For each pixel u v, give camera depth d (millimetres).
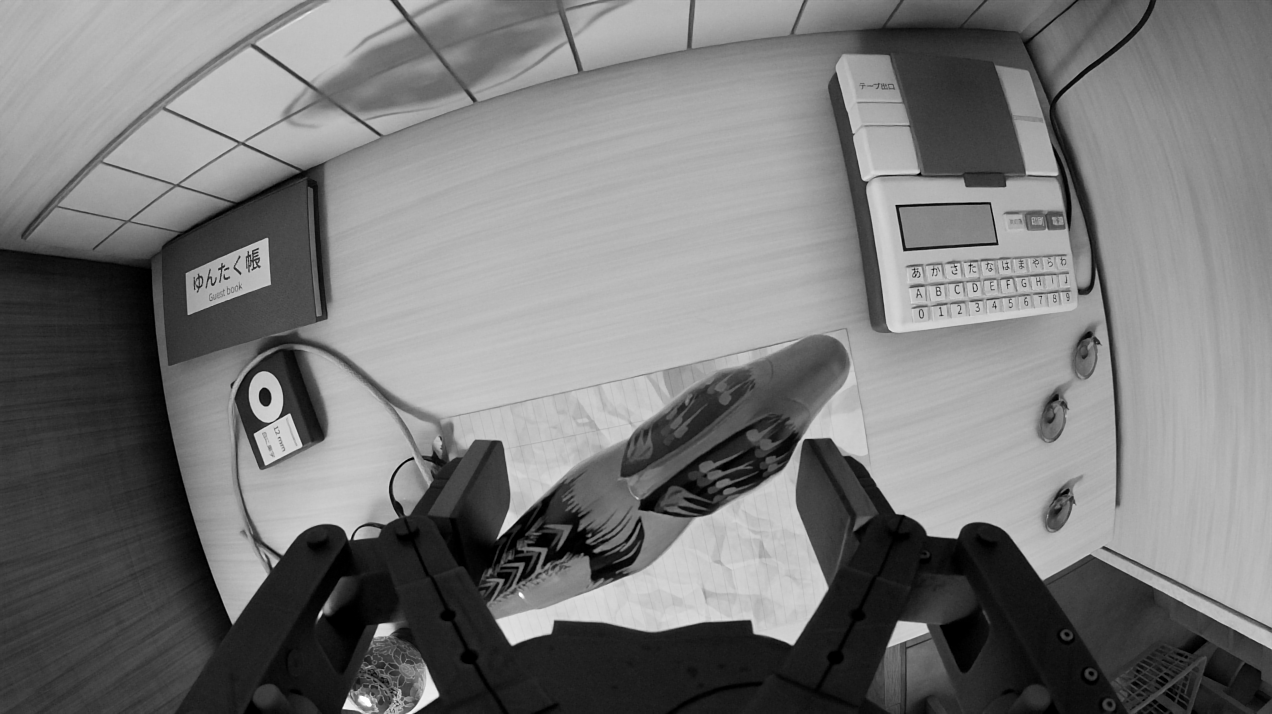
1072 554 331
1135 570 319
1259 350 178
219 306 351
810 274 341
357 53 241
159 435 389
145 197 271
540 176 350
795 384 122
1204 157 197
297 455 366
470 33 260
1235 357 203
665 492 108
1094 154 322
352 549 90
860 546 84
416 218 356
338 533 87
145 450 364
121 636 258
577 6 264
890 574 76
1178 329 265
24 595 175
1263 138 140
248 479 370
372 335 359
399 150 356
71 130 164
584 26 285
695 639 69
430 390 357
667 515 109
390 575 85
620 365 350
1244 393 195
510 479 355
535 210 351
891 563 79
